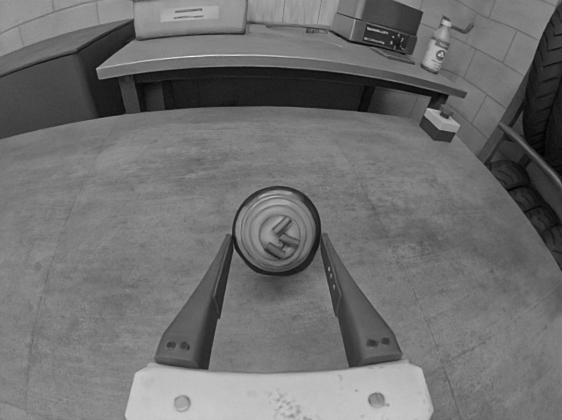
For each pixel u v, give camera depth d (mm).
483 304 250
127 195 300
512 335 219
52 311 181
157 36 567
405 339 219
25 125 427
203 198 313
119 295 213
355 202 343
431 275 275
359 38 742
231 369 188
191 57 442
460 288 265
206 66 467
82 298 200
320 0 785
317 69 524
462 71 1100
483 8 806
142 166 340
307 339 214
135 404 62
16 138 363
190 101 1029
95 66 458
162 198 304
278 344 208
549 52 313
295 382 73
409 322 232
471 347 212
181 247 262
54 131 386
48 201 271
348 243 294
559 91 329
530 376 178
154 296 220
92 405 137
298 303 238
